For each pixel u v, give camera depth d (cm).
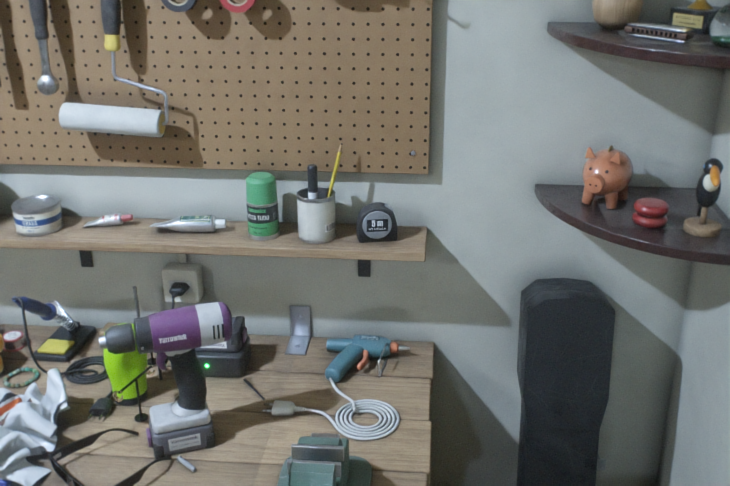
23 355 163.2
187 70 147.8
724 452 135.2
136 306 163.6
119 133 147.3
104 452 135.3
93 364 159.8
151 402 148.3
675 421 163.0
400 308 165.1
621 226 133.3
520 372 155.3
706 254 123.9
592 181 136.5
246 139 151.8
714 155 144.6
